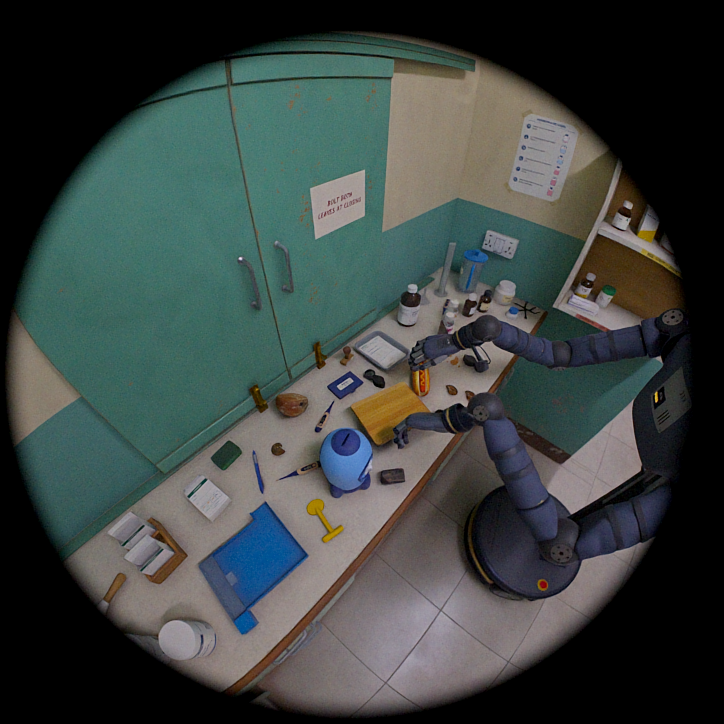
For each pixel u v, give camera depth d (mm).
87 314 467
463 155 1158
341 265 914
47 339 430
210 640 531
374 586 1363
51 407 513
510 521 1312
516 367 1613
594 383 1340
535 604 1271
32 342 435
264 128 524
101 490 696
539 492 545
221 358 753
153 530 663
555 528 523
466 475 1734
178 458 801
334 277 919
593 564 1363
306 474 821
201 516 740
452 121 982
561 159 944
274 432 909
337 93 585
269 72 455
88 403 574
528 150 1003
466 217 1337
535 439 1794
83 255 417
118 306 503
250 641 563
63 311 433
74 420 564
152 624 565
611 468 1725
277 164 588
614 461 1755
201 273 596
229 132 483
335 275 917
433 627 1239
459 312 1305
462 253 1458
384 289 1253
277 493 786
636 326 709
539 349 826
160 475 801
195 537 705
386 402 908
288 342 915
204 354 707
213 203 537
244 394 888
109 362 539
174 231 512
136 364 586
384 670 1126
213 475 816
